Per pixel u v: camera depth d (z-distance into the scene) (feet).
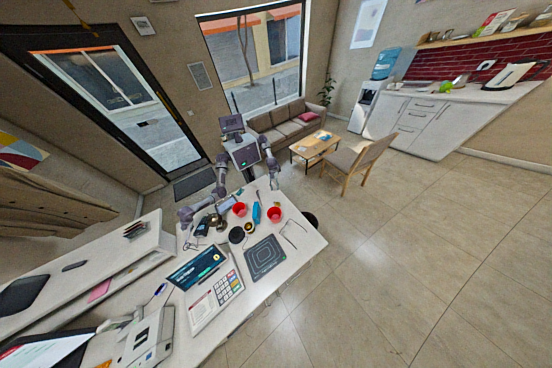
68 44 5.099
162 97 6.856
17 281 2.355
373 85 7.764
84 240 5.088
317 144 7.567
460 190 6.018
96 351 2.692
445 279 4.291
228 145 3.927
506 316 3.813
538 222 5.024
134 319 2.759
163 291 3.073
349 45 8.947
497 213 5.304
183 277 2.265
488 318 3.804
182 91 6.930
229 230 3.216
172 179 9.494
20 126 5.462
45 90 5.253
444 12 6.076
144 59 5.820
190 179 9.313
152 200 8.506
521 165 6.344
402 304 4.045
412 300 4.076
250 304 2.286
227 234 3.157
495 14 5.223
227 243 3.015
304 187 7.304
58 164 5.731
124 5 5.051
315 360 3.632
